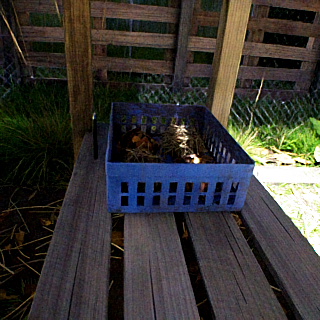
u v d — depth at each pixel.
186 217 0.571
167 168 0.522
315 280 0.452
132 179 0.526
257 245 0.531
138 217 0.556
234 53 0.866
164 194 0.553
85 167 0.716
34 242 0.822
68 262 0.446
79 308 0.378
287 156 1.461
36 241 0.826
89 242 0.487
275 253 0.501
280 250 0.508
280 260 0.486
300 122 1.974
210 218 0.573
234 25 0.826
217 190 0.631
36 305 0.376
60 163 1.221
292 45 2.962
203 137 0.824
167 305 0.394
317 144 1.547
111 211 0.557
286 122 1.879
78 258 0.455
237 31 0.835
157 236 0.513
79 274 0.427
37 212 0.941
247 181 0.564
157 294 0.408
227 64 0.879
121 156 0.776
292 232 0.556
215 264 0.467
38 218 0.915
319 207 1.100
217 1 5.524
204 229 0.541
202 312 0.669
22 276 0.714
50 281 0.412
